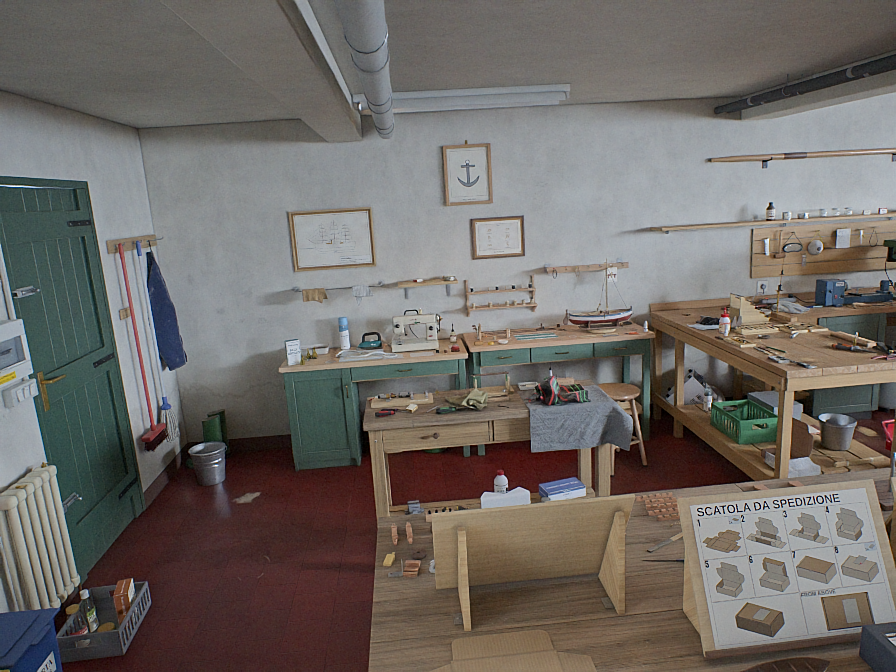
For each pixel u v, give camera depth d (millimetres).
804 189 4722
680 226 4548
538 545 1533
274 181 4411
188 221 4422
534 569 1606
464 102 3520
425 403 3144
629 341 4355
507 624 1486
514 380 4862
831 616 1355
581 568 1627
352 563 3217
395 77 3116
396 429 2961
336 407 4297
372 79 2073
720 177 4653
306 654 2575
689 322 4349
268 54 1794
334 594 2967
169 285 4505
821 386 3162
